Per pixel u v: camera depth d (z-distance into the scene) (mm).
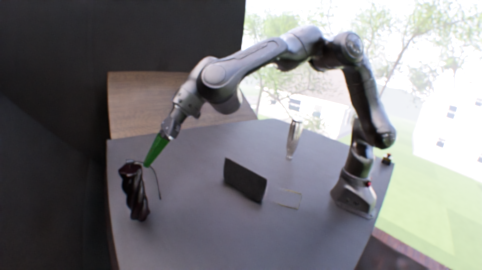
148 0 1563
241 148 1101
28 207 628
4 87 932
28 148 923
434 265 837
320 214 594
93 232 944
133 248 391
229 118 2048
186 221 518
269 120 1847
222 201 630
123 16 1476
